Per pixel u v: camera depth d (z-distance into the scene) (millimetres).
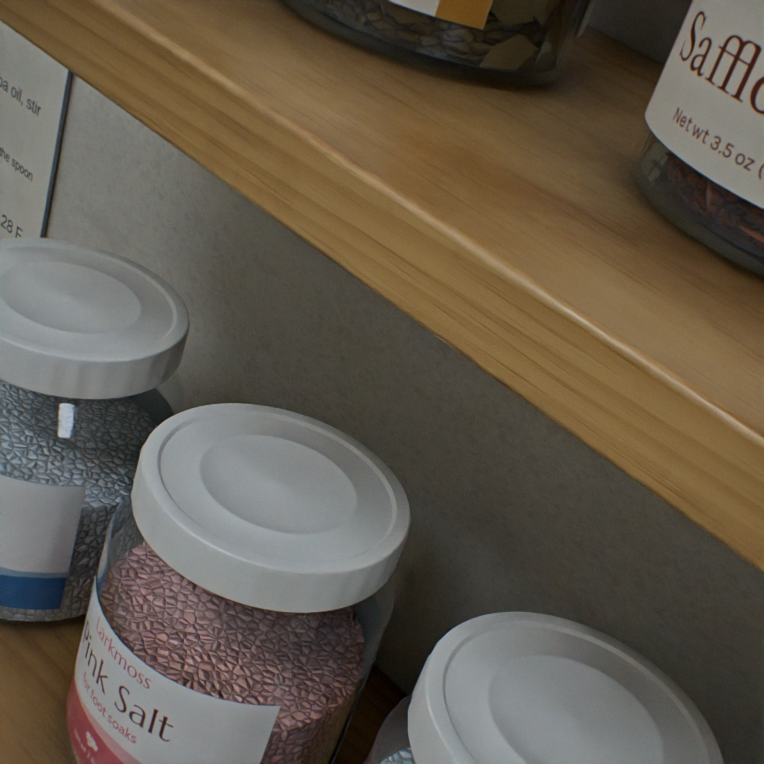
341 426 570
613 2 432
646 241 269
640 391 220
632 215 280
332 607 422
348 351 556
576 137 318
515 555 516
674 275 257
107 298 519
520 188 273
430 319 250
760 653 449
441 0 314
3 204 711
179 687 428
